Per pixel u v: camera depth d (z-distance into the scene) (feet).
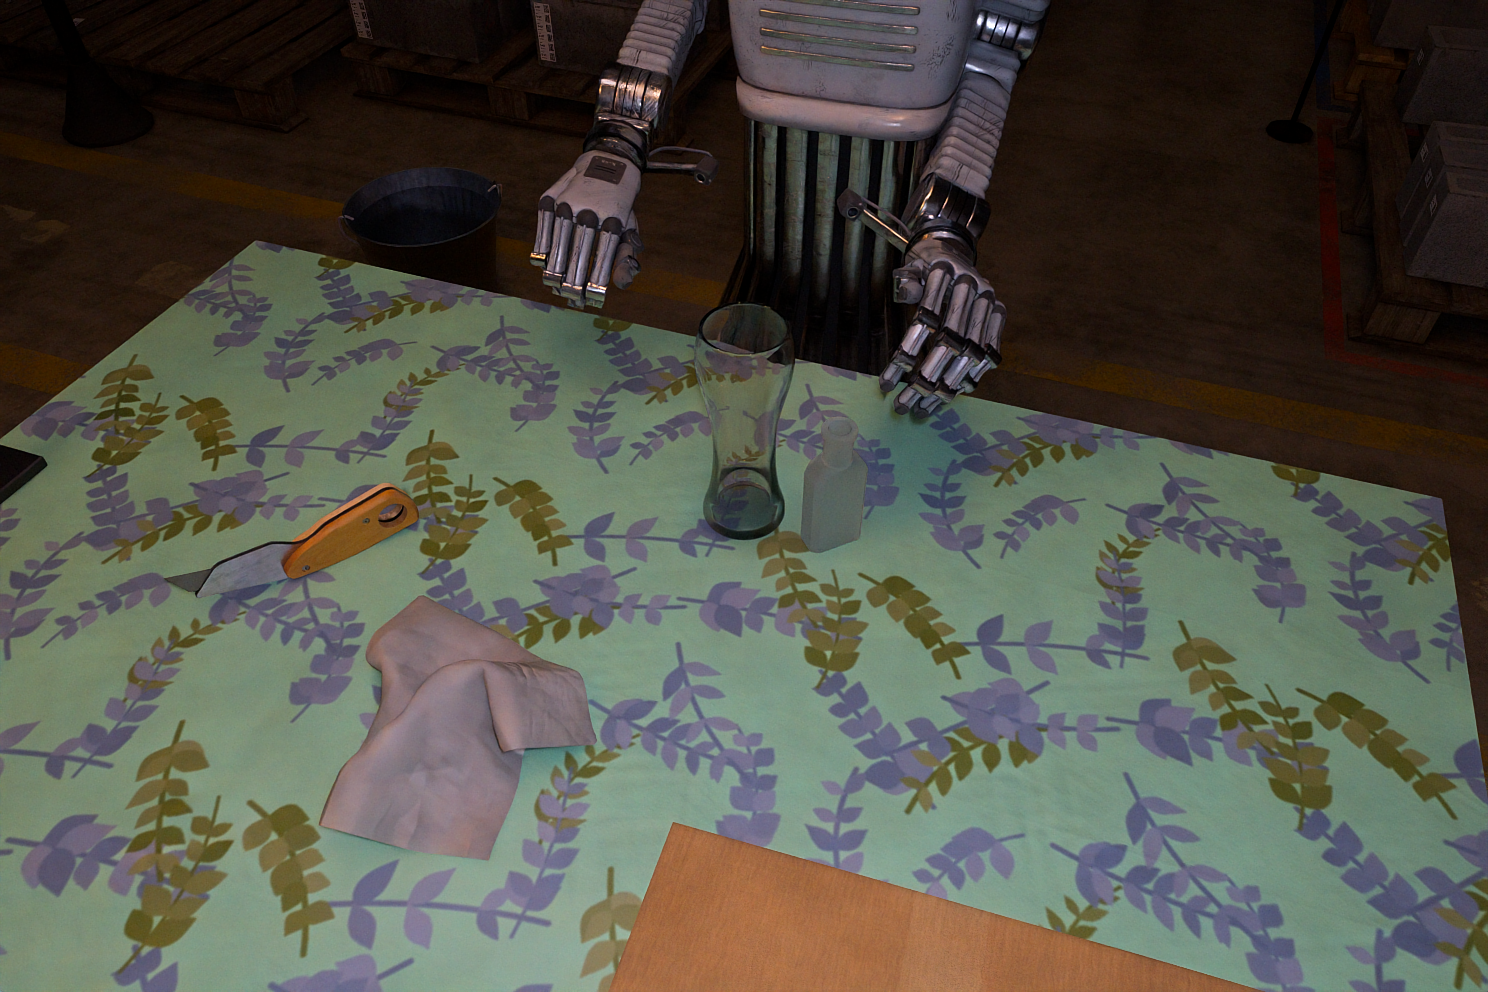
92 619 2.830
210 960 2.207
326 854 2.370
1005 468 3.264
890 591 2.914
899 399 2.757
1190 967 2.210
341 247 8.411
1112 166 9.420
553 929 2.254
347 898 2.300
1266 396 7.186
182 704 2.644
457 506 3.133
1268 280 8.170
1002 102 3.649
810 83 3.444
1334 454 6.787
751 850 2.369
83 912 2.277
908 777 2.513
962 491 3.191
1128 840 2.406
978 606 2.879
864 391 3.521
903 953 2.213
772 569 2.968
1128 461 3.289
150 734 2.584
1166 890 2.325
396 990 2.166
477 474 3.229
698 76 9.568
